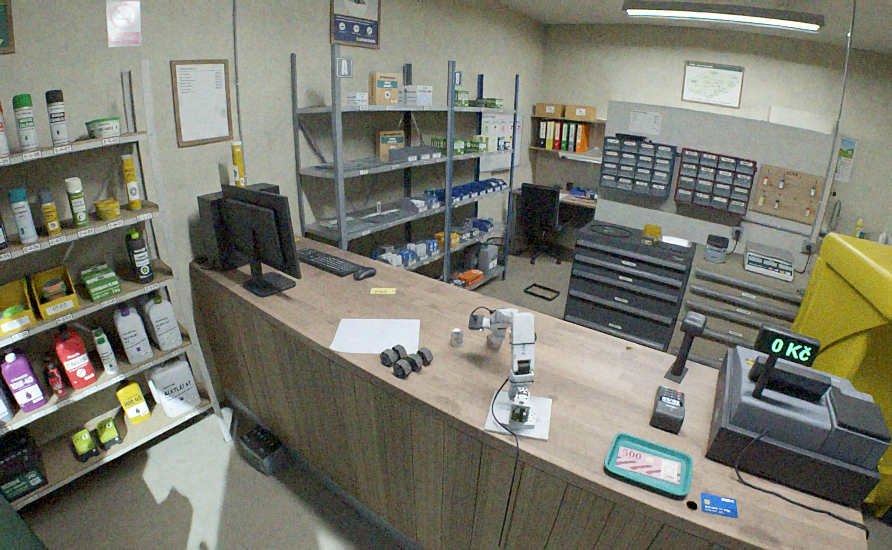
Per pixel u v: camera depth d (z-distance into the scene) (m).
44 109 1.145
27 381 1.096
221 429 1.901
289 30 1.953
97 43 1.227
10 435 1.204
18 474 1.078
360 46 2.360
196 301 1.982
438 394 1.072
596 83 4.160
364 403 1.233
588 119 4.118
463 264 4.052
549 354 1.258
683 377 1.126
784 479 0.718
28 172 1.162
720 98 3.438
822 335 1.399
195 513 1.514
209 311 1.898
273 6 1.823
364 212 2.730
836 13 1.935
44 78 1.105
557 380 1.135
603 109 4.222
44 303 1.240
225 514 1.540
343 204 2.158
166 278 1.516
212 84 1.715
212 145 1.830
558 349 1.284
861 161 2.781
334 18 2.142
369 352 1.244
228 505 1.587
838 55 2.603
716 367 2.200
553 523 0.916
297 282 1.705
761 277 1.929
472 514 1.103
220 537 1.428
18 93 1.042
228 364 1.979
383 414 1.189
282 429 1.795
